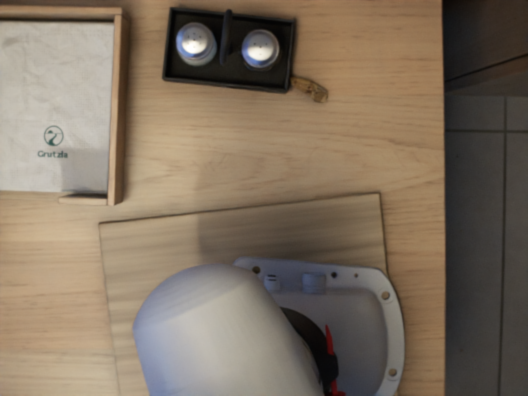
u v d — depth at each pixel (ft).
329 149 3.458
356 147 3.459
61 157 3.350
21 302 3.470
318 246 3.435
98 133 3.343
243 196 3.462
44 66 3.332
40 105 3.337
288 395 2.215
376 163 3.464
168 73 3.420
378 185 3.468
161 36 3.425
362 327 3.207
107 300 3.435
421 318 3.499
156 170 3.451
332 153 3.459
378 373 3.251
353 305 3.218
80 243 3.461
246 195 3.462
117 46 3.197
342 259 3.439
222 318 2.190
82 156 3.348
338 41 3.437
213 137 3.448
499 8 4.167
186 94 3.438
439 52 3.445
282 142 3.454
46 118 3.339
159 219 3.419
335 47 3.438
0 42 3.322
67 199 3.222
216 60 3.420
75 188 3.353
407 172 3.468
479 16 4.539
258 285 2.293
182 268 3.431
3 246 3.457
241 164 3.456
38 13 3.207
